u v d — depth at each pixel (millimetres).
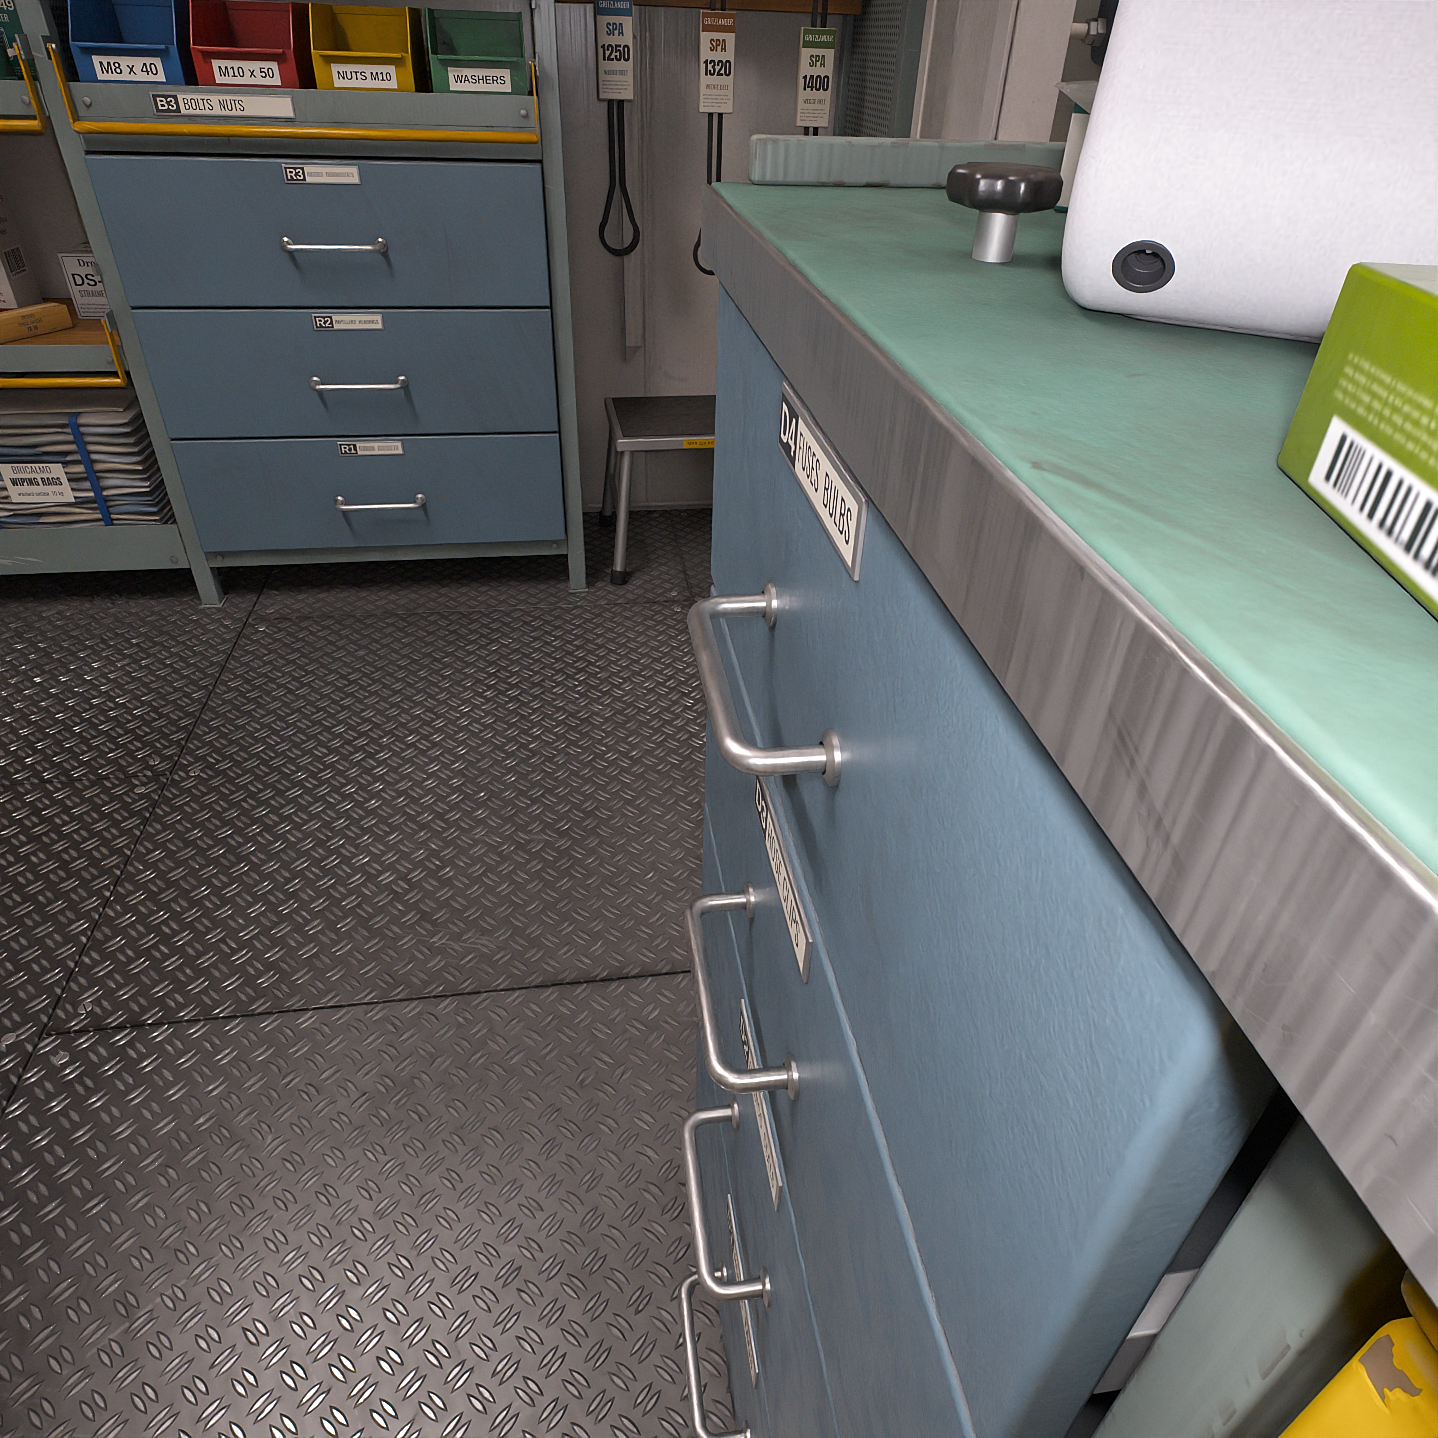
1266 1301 158
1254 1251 160
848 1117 344
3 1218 958
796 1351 474
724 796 608
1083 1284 181
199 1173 1002
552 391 1798
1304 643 129
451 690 1742
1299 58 230
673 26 1868
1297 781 108
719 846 646
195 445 1757
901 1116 281
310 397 1740
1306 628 132
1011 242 344
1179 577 144
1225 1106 149
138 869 1354
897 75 1618
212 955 1235
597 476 2359
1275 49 232
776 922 458
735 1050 629
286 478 1816
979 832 212
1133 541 154
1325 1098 107
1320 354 170
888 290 302
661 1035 1158
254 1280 919
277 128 1500
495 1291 918
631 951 1262
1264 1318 159
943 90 1539
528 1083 1100
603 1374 864
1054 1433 224
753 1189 586
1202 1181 162
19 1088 1074
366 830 1434
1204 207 239
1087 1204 174
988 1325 225
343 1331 886
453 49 1696
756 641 466
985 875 211
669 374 2245
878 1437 329
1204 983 137
